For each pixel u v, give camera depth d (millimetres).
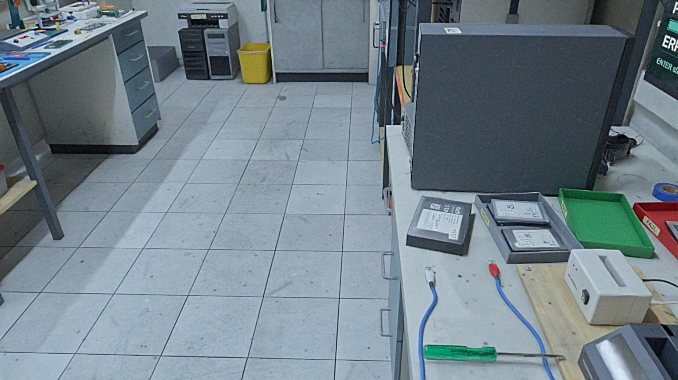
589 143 962
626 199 974
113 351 1675
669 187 1033
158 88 4150
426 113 967
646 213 929
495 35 878
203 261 2102
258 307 1852
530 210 950
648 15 1226
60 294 1927
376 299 1884
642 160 1175
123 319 1805
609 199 1004
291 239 2232
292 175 2769
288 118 3525
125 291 1938
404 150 1237
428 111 964
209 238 2245
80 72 2765
